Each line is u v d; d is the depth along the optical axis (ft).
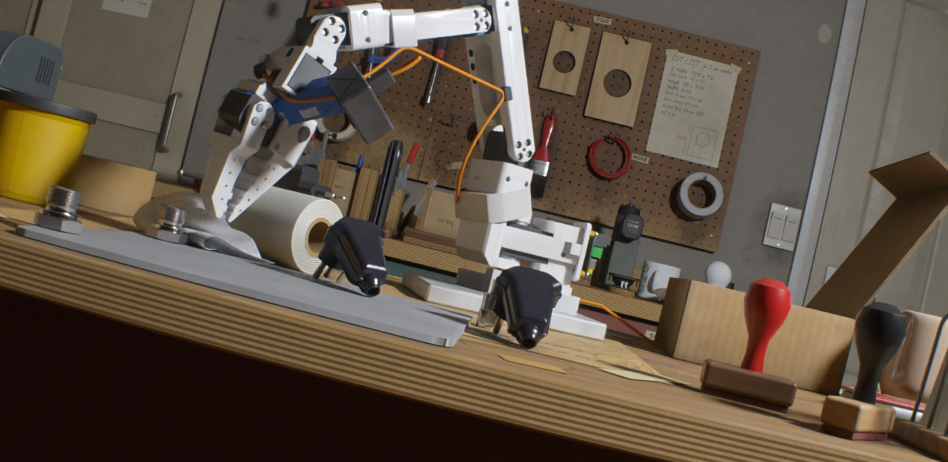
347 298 2.045
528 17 9.067
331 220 2.652
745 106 8.945
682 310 2.839
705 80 8.968
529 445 1.775
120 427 1.816
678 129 8.972
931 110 8.952
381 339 1.657
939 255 8.911
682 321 2.826
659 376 2.127
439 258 7.047
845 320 2.777
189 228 2.548
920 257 8.943
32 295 1.690
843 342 2.775
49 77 3.361
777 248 8.989
